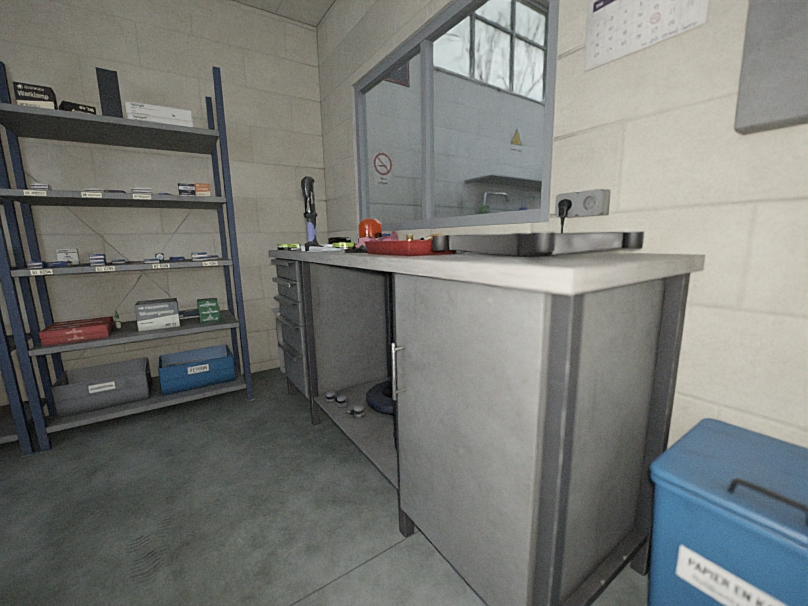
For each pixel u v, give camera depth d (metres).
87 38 1.917
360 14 2.060
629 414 0.877
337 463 1.573
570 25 1.061
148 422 1.958
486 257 0.874
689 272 0.809
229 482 1.457
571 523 0.781
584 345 0.699
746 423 0.828
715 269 0.845
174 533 1.199
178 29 2.139
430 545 1.139
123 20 1.990
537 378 0.628
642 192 0.956
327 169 2.729
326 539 1.169
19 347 1.586
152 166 2.167
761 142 0.751
